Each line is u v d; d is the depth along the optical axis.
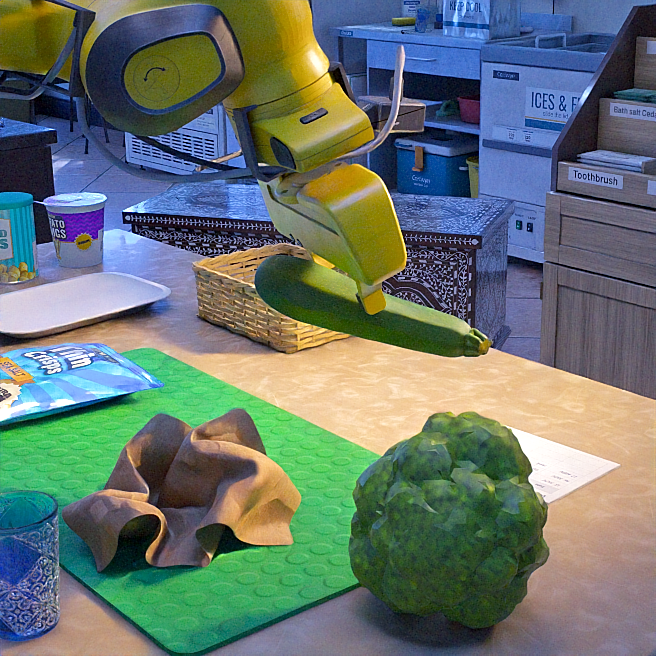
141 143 6.859
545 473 1.099
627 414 1.227
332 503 1.046
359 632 0.867
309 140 0.911
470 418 0.850
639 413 1.229
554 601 0.901
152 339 1.467
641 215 2.731
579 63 4.522
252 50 0.919
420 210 3.735
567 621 0.876
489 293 3.697
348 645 0.852
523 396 1.277
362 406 1.259
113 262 1.791
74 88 0.941
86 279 1.649
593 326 2.905
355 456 1.134
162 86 0.897
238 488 0.955
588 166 2.838
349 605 0.901
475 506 0.817
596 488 1.073
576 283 2.909
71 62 0.994
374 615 0.887
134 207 3.839
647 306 2.771
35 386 1.218
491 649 0.844
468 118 5.309
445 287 3.540
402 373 1.346
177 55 0.892
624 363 2.860
